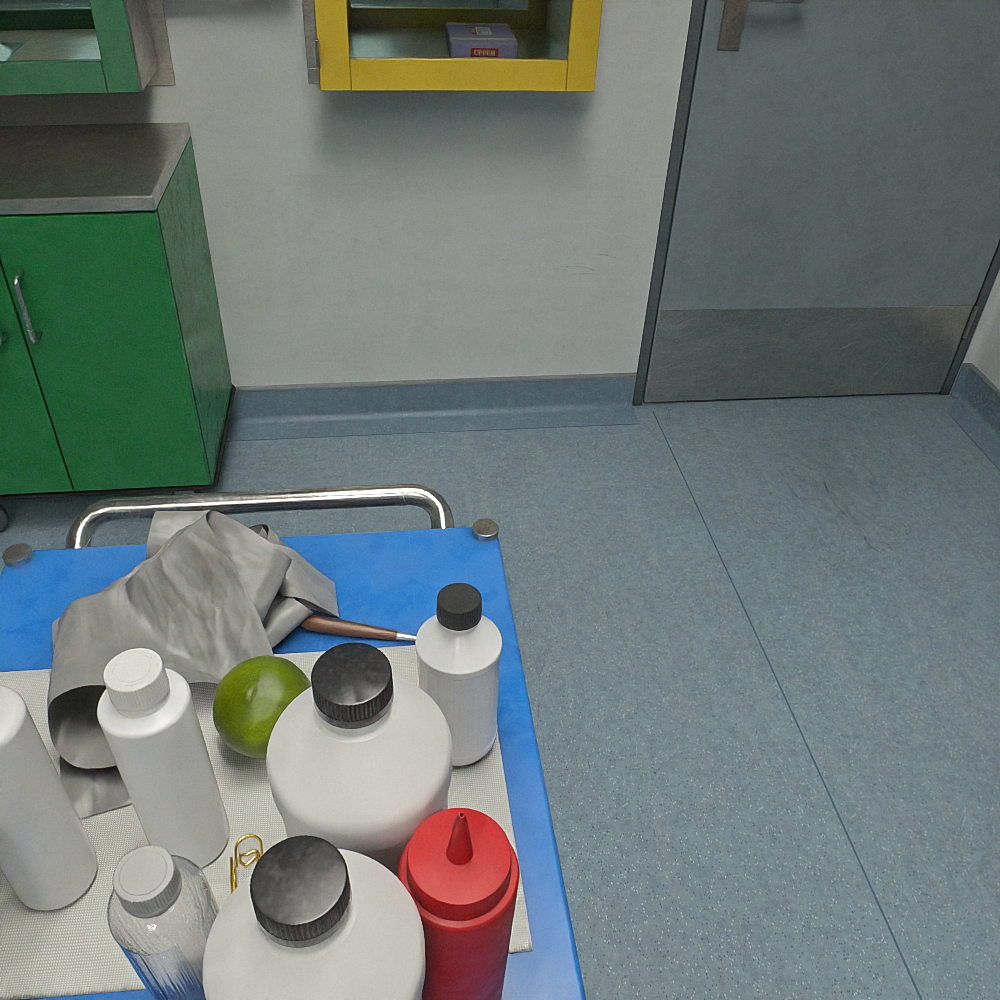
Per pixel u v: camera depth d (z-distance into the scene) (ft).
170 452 6.252
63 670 1.958
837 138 7.008
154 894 1.283
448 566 2.585
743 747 5.457
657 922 4.585
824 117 6.888
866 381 8.565
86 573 2.501
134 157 5.626
